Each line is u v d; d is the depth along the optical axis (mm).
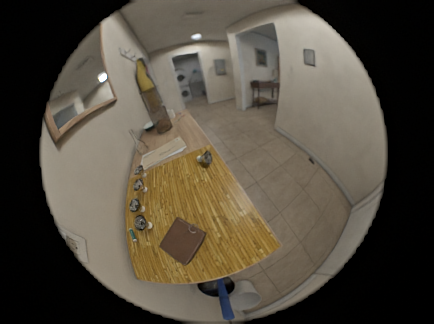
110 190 213
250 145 1517
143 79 714
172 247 150
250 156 1359
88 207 86
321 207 567
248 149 1462
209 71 2577
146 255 129
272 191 937
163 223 212
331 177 730
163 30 662
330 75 298
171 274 96
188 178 318
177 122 672
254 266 413
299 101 961
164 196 278
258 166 1215
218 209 232
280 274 242
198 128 547
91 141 170
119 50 240
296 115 1129
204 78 2694
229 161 1361
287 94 1096
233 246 156
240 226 190
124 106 462
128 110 517
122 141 395
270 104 2762
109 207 171
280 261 365
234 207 229
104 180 201
